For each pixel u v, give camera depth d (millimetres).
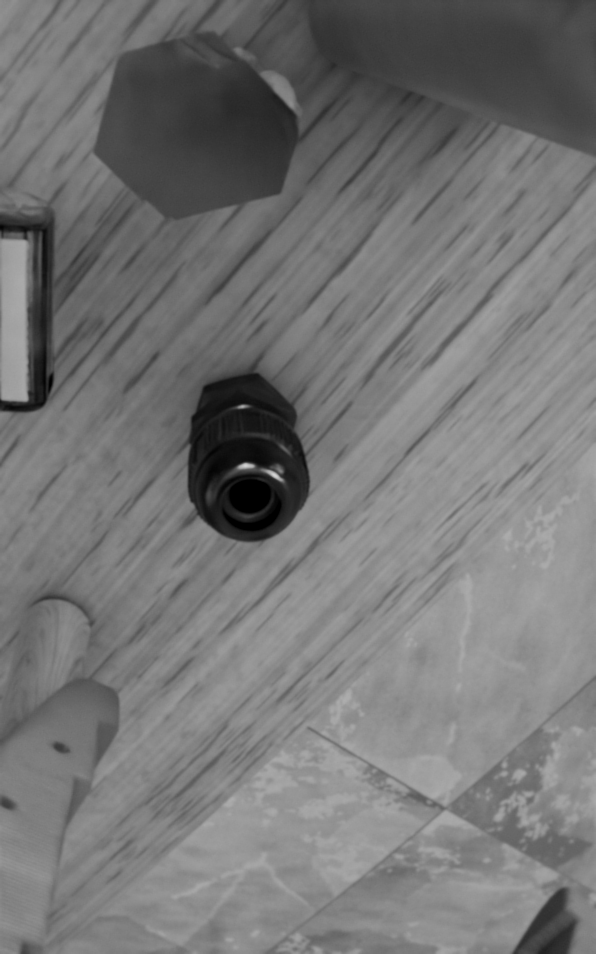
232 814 1207
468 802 1226
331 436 185
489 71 57
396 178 165
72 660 180
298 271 171
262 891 1273
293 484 147
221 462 146
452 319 176
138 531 190
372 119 160
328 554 195
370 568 197
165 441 183
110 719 97
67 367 175
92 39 152
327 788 1198
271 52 155
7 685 173
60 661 177
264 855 1243
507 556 1070
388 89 158
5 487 185
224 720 212
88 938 1298
